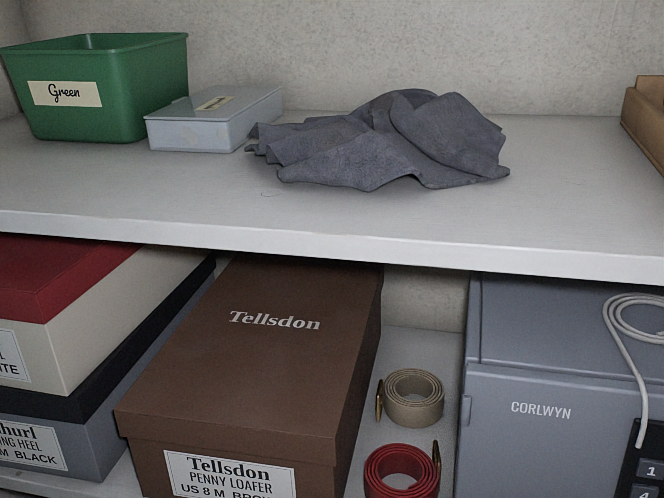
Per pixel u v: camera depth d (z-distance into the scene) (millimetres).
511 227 387
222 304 690
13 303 502
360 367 614
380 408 686
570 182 460
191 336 631
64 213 440
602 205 416
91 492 593
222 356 596
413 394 710
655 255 344
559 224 389
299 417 511
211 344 616
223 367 580
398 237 379
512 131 604
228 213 428
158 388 554
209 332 637
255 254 808
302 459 507
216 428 512
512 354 454
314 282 730
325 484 520
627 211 404
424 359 772
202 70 744
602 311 500
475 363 450
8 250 566
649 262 344
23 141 640
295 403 528
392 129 531
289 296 701
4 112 752
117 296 610
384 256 386
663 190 438
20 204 461
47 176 524
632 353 450
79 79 581
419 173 436
